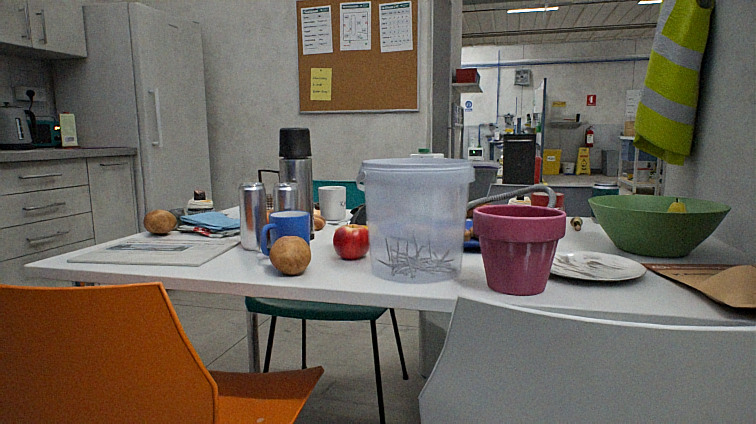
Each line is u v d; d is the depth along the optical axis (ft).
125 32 8.982
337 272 2.889
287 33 10.772
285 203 3.334
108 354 1.978
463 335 1.763
